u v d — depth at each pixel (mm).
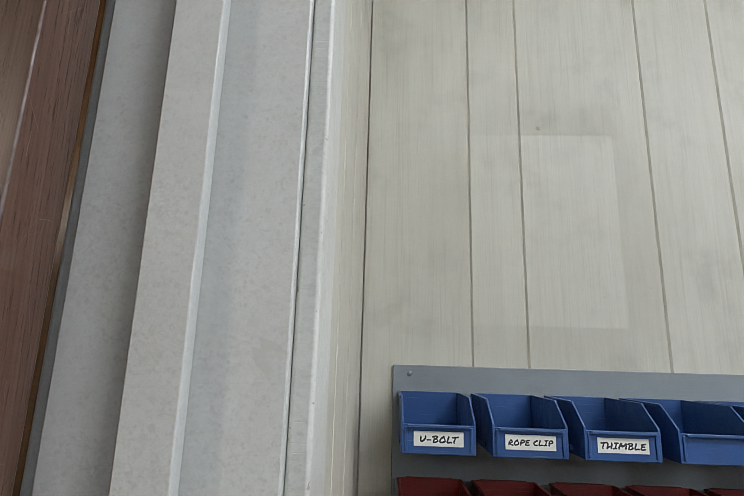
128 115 286
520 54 1071
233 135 281
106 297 262
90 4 289
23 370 241
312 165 282
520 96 1048
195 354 253
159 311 247
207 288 261
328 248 298
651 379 896
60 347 257
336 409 500
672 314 933
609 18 1083
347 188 576
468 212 995
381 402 915
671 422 722
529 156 1016
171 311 247
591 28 1079
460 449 710
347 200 580
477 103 1048
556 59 1065
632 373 900
